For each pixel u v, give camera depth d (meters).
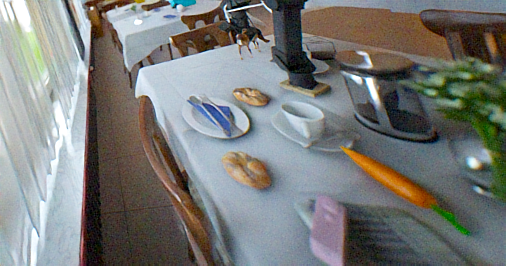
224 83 0.780
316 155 0.445
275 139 0.508
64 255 0.524
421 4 1.022
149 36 1.898
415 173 0.366
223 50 1.032
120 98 2.019
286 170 0.436
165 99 0.808
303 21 2.288
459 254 0.268
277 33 0.636
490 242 0.276
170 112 0.727
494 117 0.273
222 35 1.277
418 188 0.327
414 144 0.406
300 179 0.413
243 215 0.389
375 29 1.734
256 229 0.364
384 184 0.354
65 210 0.636
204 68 0.930
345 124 0.487
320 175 0.408
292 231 0.347
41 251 0.550
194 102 0.701
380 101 0.429
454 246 0.282
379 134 0.443
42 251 0.549
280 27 0.614
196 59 1.035
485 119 0.284
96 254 0.746
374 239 0.301
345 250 0.291
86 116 1.084
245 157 0.469
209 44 1.691
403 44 1.467
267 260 0.326
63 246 0.544
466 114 0.297
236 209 0.401
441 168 0.361
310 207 0.360
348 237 0.311
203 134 0.592
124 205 1.047
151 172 1.170
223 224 0.411
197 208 0.377
